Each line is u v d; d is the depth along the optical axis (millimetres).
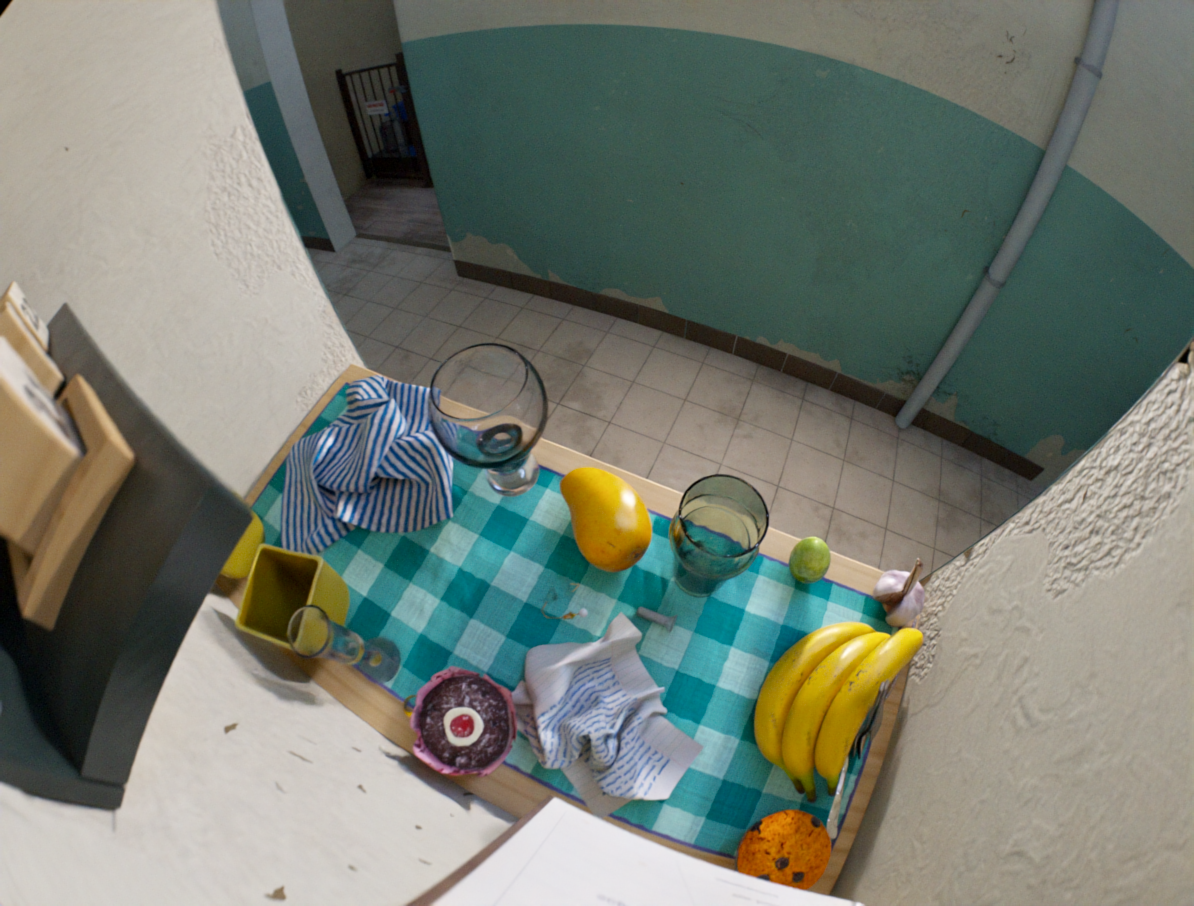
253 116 1532
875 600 431
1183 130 304
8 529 51
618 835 205
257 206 364
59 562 68
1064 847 109
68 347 138
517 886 95
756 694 389
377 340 1872
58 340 146
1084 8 287
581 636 420
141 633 73
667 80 1027
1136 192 552
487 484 501
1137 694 119
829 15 701
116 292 243
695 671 402
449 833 229
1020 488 1485
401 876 146
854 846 311
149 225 250
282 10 1083
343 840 148
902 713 373
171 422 358
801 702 336
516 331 1869
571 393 1697
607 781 326
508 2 921
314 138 1759
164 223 265
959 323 1181
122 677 66
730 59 911
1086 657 173
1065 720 167
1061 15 353
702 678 399
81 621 67
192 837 75
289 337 488
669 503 492
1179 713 83
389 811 212
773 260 1388
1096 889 68
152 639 77
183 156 248
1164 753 80
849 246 1221
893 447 1581
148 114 183
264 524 471
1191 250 509
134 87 149
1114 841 79
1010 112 655
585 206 1511
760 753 361
